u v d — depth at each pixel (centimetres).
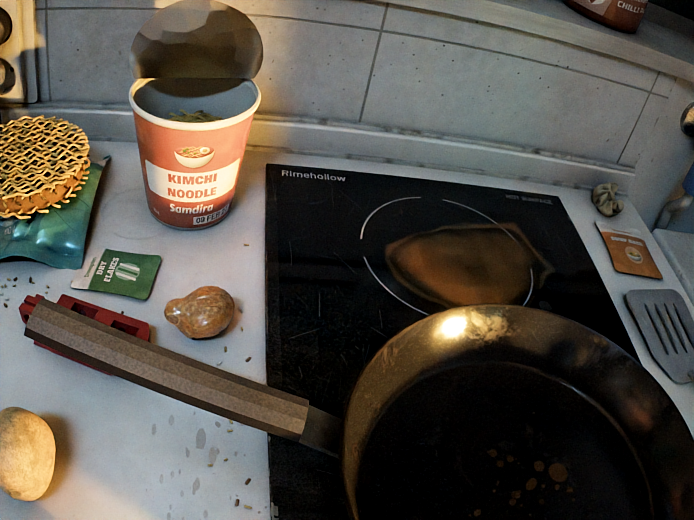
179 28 38.1
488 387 38.9
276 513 30.3
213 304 36.8
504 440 35.9
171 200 43.2
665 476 33.6
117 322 36.2
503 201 56.2
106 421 32.6
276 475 32.1
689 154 62.3
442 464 34.0
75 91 49.7
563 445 36.3
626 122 58.0
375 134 55.9
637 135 59.3
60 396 33.0
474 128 57.4
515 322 39.4
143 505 29.4
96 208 45.6
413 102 54.8
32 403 32.1
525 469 34.5
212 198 44.0
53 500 28.1
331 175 53.7
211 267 43.5
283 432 29.4
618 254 53.9
